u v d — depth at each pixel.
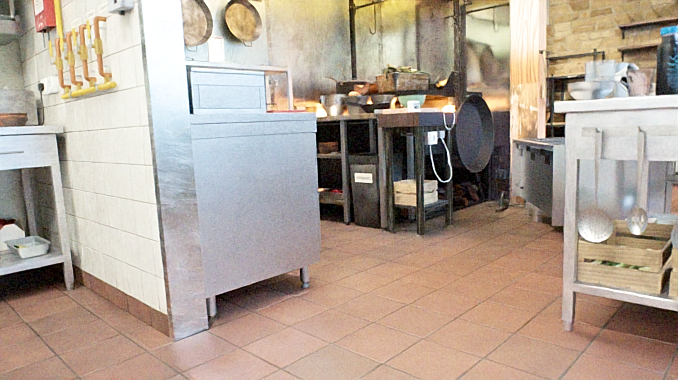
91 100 2.185
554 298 2.156
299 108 4.222
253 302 2.284
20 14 2.839
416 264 2.778
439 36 4.963
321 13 4.784
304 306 2.204
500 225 3.691
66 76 2.387
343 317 2.058
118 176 2.074
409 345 1.771
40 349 1.859
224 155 2.012
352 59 5.022
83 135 2.321
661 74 1.502
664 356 1.588
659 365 1.533
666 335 1.738
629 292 1.653
